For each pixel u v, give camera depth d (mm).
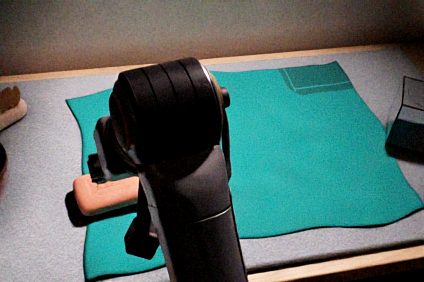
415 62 1119
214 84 419
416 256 804
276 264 768
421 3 1113
